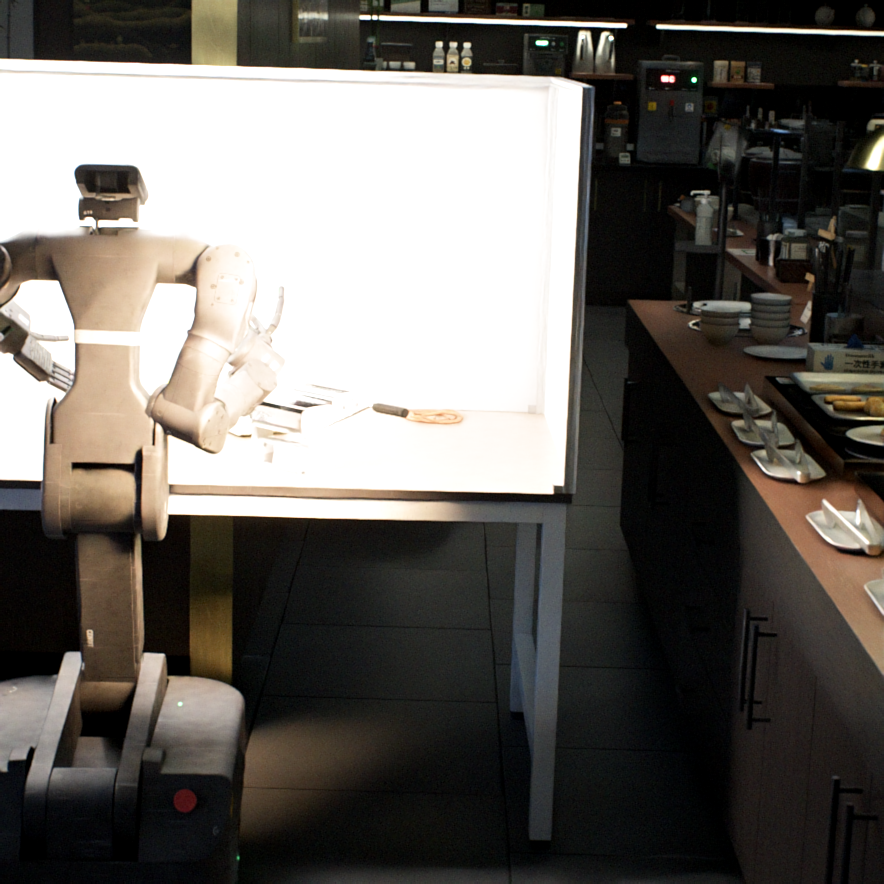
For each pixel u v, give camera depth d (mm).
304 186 4459
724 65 12225
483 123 4435
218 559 4720
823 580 2920
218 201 4463
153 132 4427
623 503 6092
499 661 5131
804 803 3051
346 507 3780
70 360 4538
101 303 3434
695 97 12110
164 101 4412
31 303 4507
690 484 4519
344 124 4430
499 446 4187
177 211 4467
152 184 4452
